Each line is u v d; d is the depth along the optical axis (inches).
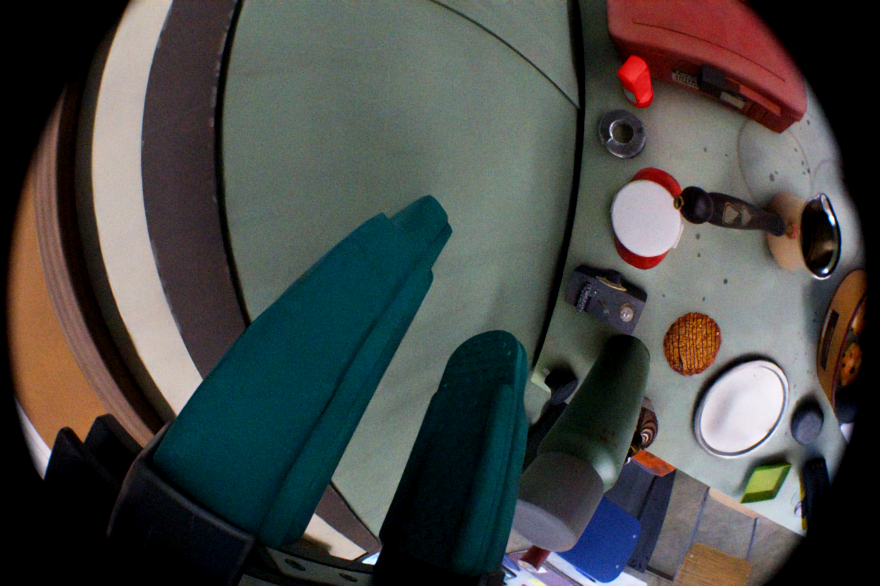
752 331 5.02
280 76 2.51
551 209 10.73
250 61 1.98
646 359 9.32
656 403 9.94
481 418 2.46
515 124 6.85
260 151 3.00
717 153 4.55
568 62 7.43
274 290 4.19
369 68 3.44
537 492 4.90
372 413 7.51
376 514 11.05
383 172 4.81
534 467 6.01
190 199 2.36
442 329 8.31
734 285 5.67
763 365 4.26
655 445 10.04
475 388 2.85
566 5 5.46
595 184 10.04
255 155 2.98
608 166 9.16
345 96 3.49
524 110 6.86
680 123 5.41
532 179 8.70
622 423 6.21
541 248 11.36
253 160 2.99
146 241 2.05
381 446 8.58
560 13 5.55
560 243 12.98
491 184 7.23
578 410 7.23
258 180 3.21
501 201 7.89
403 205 5.50
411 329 7.29
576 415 7.02
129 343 2.09
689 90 4.13
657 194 3.22
